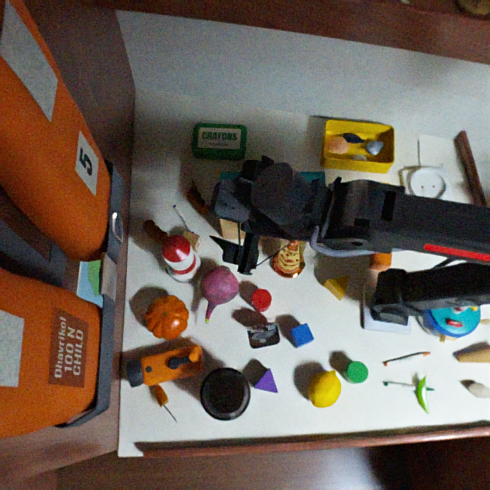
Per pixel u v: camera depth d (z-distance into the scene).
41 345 0.317
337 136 0.952
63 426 0.414
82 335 0.394
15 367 0.274
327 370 0.787
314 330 0.813
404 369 0.785
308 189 0.485
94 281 0.674
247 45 0.880
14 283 0.295
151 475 1.386
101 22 0.771
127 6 0.656
